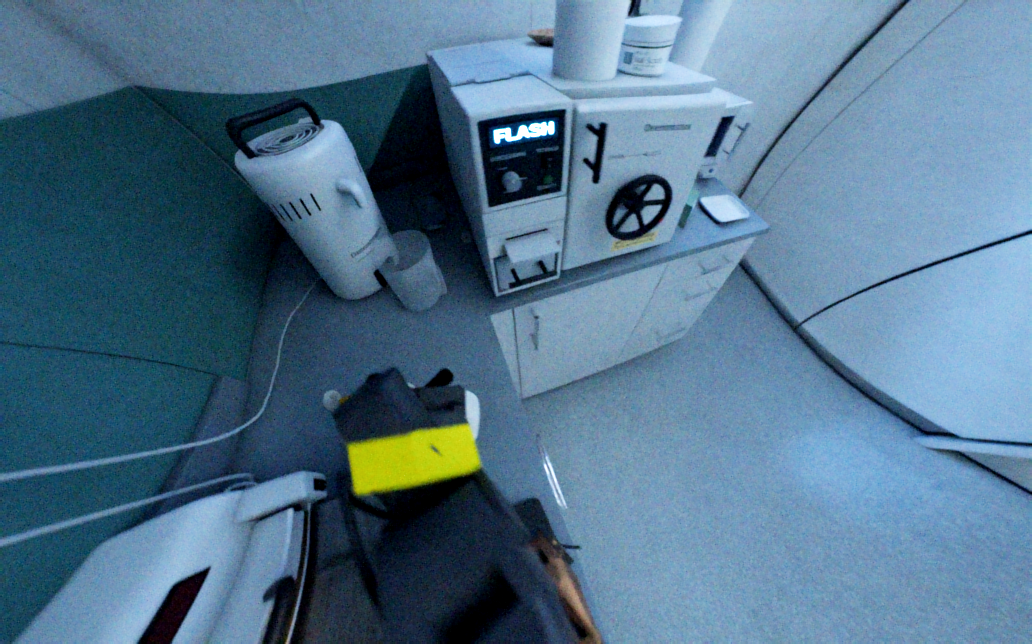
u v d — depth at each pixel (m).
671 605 0.949
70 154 0.468
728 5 0.592
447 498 0.145
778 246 1.491
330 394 0.352
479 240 0.634
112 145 0.512
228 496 0.361
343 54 0.612
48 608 0.312
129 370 0.416
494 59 0.481
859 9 0.987
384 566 0.115
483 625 0.111
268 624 0.296
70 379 0.381
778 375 1.424
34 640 0.302
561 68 0.403
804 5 0.896
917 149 1.029
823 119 1.172
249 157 0.390
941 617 0.980
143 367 0.427
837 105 1.137
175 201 0.550
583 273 0.707
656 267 0.801
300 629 0.345
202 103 0.614
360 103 0.704
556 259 0.634
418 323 0.652
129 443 0.399
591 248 0.633
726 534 1.055
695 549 1.035
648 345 1.366
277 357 0.610
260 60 0.587
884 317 1.176
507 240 0.534
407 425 0.171
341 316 0.672
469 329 0.639
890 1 1.016
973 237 1.000
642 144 0.441
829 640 0.929
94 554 0.328
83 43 0.560
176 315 0.482
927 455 1.209
